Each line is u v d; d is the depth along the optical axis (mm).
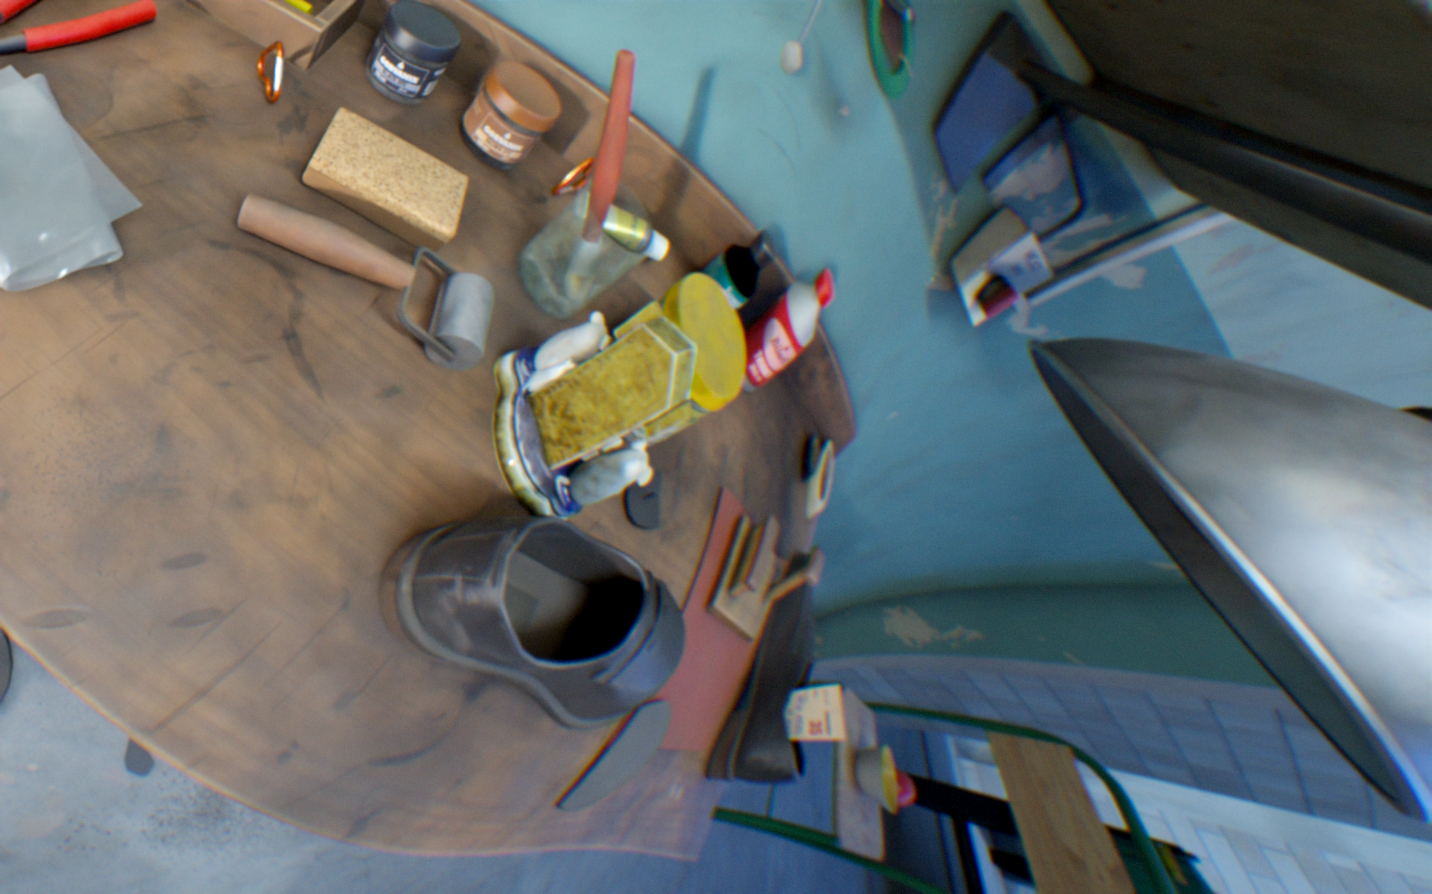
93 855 362
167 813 425
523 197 389
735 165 293
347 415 278
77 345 301
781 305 226
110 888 300
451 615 159
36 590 216
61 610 211
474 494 244
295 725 169
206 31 492
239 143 407
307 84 455
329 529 237
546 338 307
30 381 286
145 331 309
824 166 196
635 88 355
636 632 107
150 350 302
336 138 376
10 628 204
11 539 232
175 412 279
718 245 316
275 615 209
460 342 276
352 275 338
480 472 252
